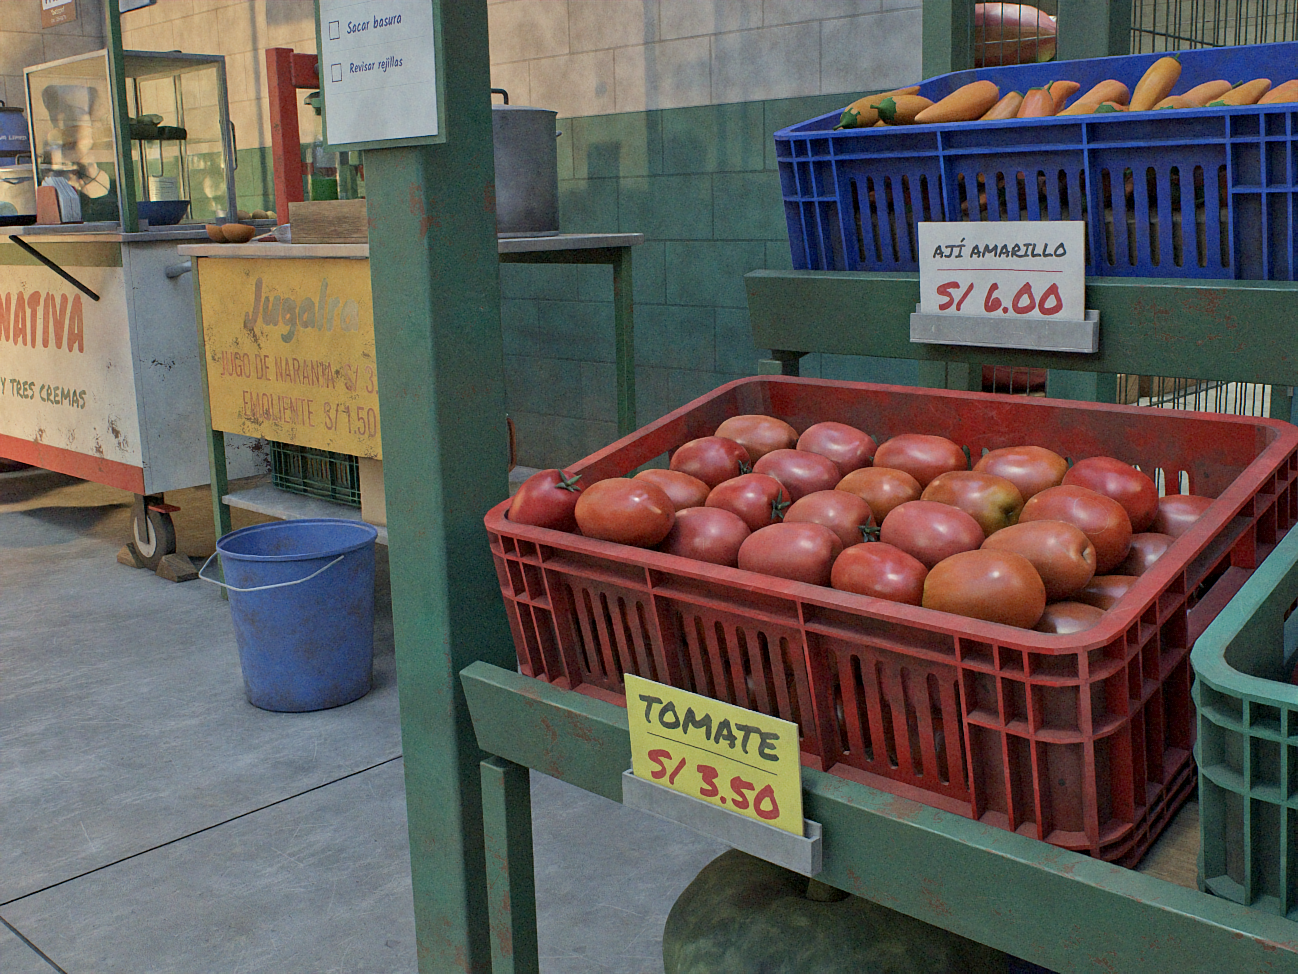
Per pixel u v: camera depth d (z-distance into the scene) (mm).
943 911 817
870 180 1254
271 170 5655
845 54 3643
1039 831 777
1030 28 5035
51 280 3489
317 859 1924
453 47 1063
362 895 1819
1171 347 1033
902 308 1187
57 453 3636
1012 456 979
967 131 1123
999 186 1205
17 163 4272
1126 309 1046
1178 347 1029
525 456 4834
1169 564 786
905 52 3516
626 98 4215
